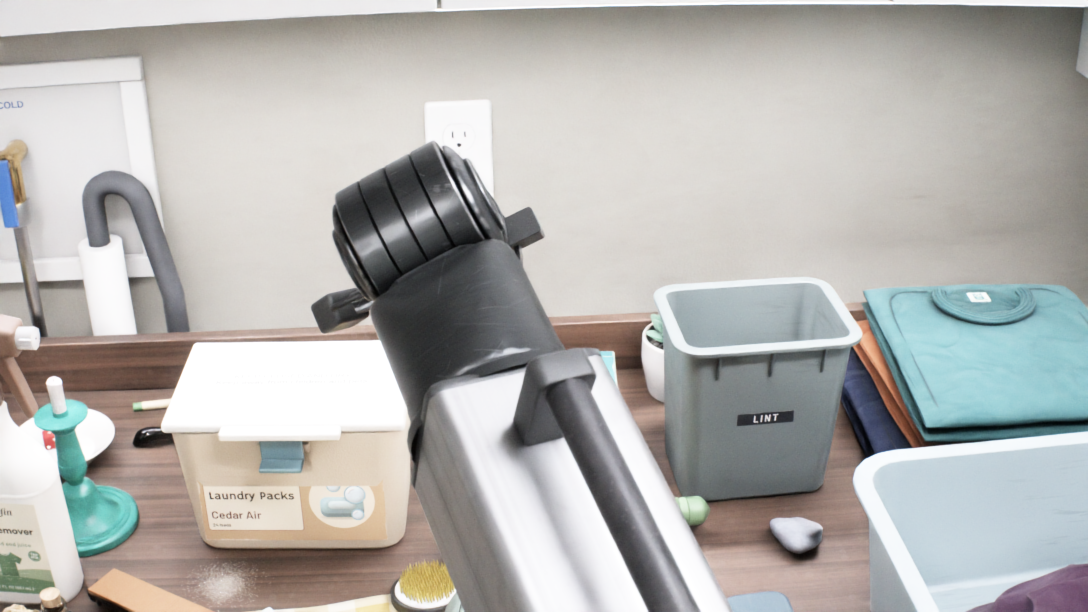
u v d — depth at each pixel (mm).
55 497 1002
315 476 1064
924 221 1437
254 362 1124
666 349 1172
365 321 1438
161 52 1282
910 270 1464
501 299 494
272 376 1102
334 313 671
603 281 1439
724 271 1445
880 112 1373
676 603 376
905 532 1022
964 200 1429
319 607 1038
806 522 1098
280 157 1344
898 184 1413
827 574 1070
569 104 1343
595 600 413
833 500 1165
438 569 1058
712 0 967
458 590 474
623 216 1405
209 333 1338
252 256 1392
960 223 1441
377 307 517
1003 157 1408
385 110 1330
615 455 409
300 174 1354
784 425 1130
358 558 1099
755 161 1388
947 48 1345
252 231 1379
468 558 453
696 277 1446
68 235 1359
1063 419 1092
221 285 1404
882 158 1398
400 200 526
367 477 1065
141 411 1311
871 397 1258
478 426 451
